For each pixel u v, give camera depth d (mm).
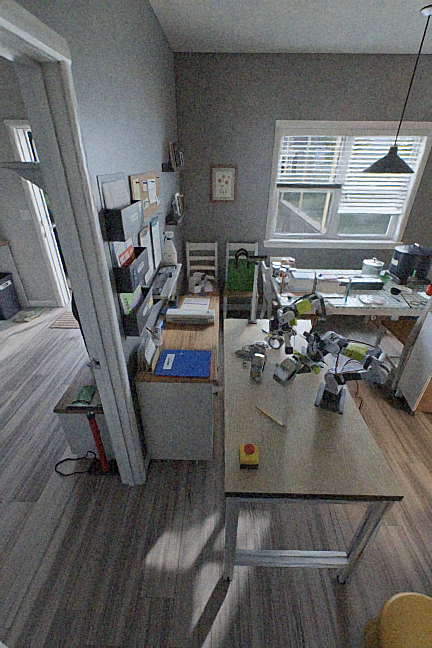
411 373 2314
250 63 2672
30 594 1365
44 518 1652
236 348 1783
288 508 1713
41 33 722
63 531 1596
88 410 1616
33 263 3679
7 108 2880
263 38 2321
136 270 1371
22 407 2379
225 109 2847
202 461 1972
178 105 2839
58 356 2989
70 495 1766
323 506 1725
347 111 2835
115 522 1638
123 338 1429
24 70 827
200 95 2797
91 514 1673
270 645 1230
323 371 1598
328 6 1823
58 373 2755
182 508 1707
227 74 2715
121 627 1273
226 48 2542
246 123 2901
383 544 1557
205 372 1599
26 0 691
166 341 1881
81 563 1471
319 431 1246
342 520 1659
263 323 2056
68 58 849
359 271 3110
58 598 1354
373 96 2773
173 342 1872
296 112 2847
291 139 3011
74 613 1310
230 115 2871
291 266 2992
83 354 3024
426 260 2588
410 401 2293
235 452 1153
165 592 1377
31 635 1249
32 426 2213
